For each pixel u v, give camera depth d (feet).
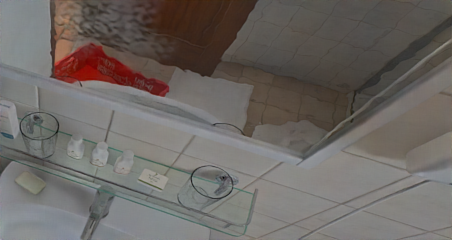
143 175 2.277
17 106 2.515
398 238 2.262
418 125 1.464
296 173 2.043
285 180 2.143
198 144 2.137
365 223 2.245
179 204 2.105
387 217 2.104
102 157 2.207
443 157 1.372
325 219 2.375
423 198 1.846
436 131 1.458
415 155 1.498
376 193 1.945
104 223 2.990
